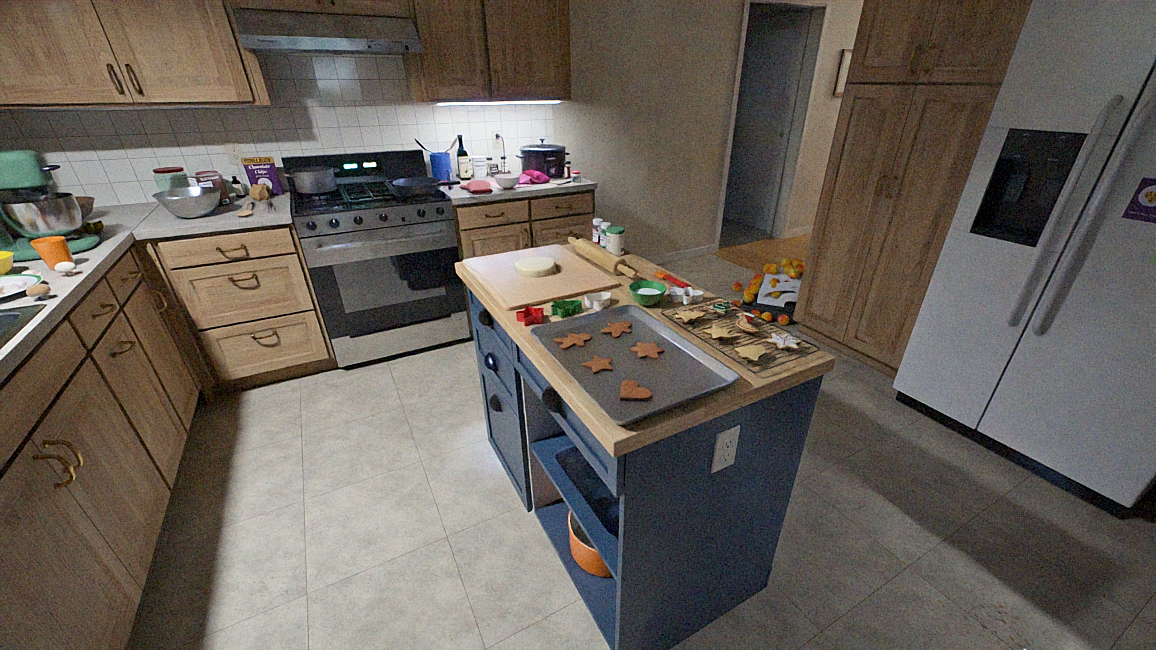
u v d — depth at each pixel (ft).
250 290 7.681
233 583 5.270
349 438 7.383
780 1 12.643
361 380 8.793
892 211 7.900
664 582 4.049
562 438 5.254
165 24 6.698
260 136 8.525
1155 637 4.801
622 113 11.767
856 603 5.091
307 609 5.015
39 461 3.847
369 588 5.221
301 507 6.199
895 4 7.159
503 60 9.002
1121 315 5.458
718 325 4.193
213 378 7.980
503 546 5.692
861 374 9.028
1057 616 4.981
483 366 5.944
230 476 6.676
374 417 7.839
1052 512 6.173
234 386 8.437
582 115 11.290
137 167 7.918
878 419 7.838
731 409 3.308
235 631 4.816
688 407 3.148
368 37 7.537
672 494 3.540
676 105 12.414
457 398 8.310
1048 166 5.969
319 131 8.914
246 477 6.660
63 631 3.632
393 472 6.751
